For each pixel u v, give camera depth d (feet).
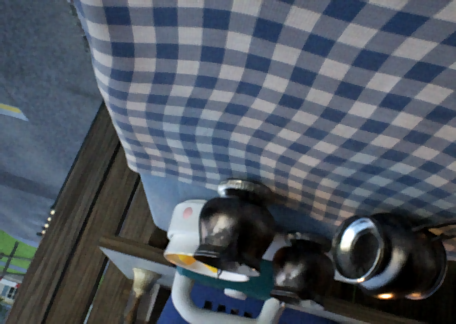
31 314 4.496
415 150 0.975
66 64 6.680
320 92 0.870
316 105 0.914
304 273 1.632
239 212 1.288
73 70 6.790
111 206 5.067
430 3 0.614
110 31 0.850
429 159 0.995
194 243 1.619
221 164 1.333
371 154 1.040
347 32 0.707
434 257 1.247
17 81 7.646
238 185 1.363
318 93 0.874
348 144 1.026
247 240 1.282
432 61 0.716
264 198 1.383
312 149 1.094
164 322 3.395
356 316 3.132
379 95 0.832
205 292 3.474
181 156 1.357
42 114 8.692
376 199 1.270
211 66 0.884
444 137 0.900
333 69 0.797
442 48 0.684
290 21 0.716
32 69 7.105
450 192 1.113
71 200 5.050
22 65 7.070
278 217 1.665
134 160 1.468
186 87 0.983
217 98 0.989
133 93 1.051
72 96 7.618
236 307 3.443
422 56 0.712
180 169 1.462
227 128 1.105
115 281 4.724
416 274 1.177
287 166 1.223
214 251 1.269
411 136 0.926
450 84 0.753
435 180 1.076
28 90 7.860
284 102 0.928
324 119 0.955
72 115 8.355
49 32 6.013
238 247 1.257
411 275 1.172
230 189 1.380
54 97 7.843
